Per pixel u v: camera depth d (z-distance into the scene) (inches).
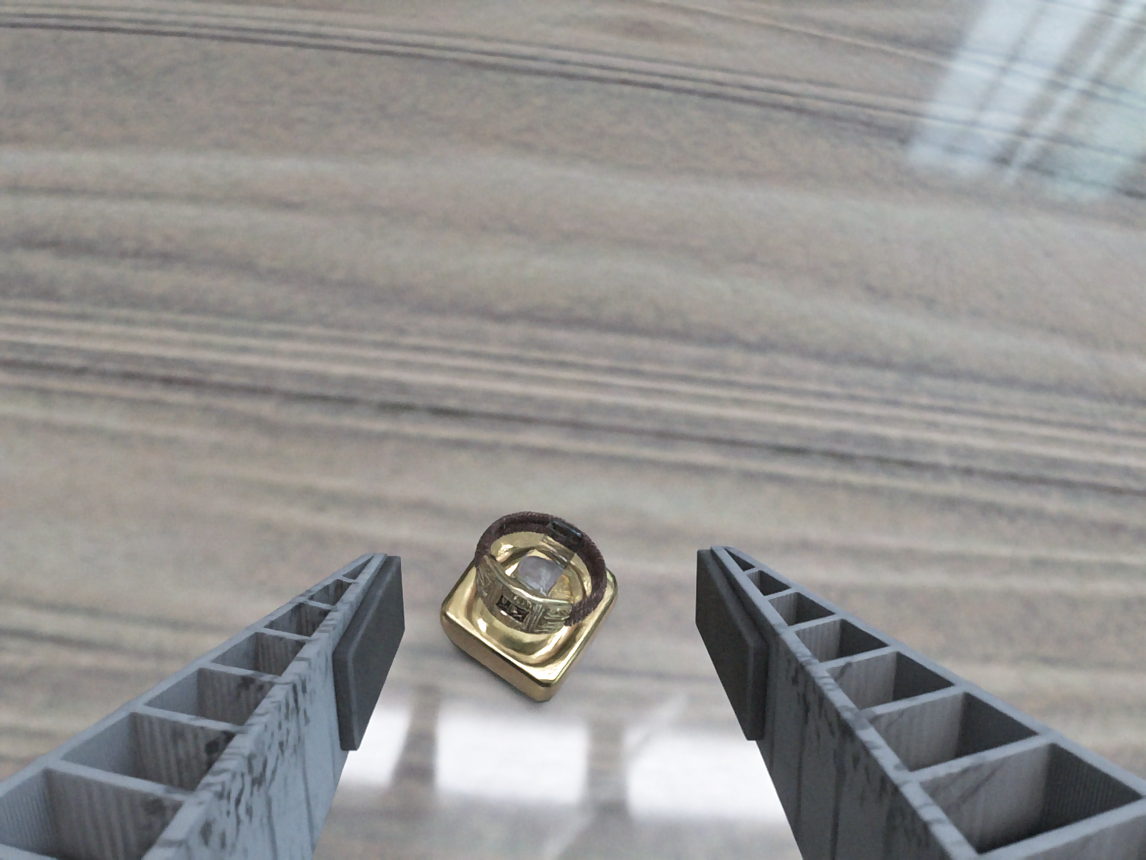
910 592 6.99
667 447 7.38
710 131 9.13
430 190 8.39
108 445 6.90
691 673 6.54
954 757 2.67
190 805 2.01
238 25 9.26
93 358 7.24
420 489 7.00
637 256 8.26
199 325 7.48
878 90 9.74
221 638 6.31
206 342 7.41
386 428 7.21
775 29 10.05
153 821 2.08
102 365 7.22
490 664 5.96
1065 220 9.13
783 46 9.92
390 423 7.23
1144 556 7.35
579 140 8.88
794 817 2.99
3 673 6.00
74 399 7.05
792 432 7.56
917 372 7.98
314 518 6.80
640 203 8.57
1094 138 9.85
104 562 6.46
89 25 9.11
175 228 7.93
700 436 7.46
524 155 8.71
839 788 2.51
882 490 7.39
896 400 7.82
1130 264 8.95
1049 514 7.45
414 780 6.00
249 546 6.64
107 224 7.88
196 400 7.16
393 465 7.07
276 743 2.59
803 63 9.81
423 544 6.79
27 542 6.46
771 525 7.15
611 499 7.12
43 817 2.14
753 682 3.39
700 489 7.23
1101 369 8.24
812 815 2.78
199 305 7.57
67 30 9.05
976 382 8.01
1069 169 9.53
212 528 6.68
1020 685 6.72
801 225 8.65
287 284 7.75
